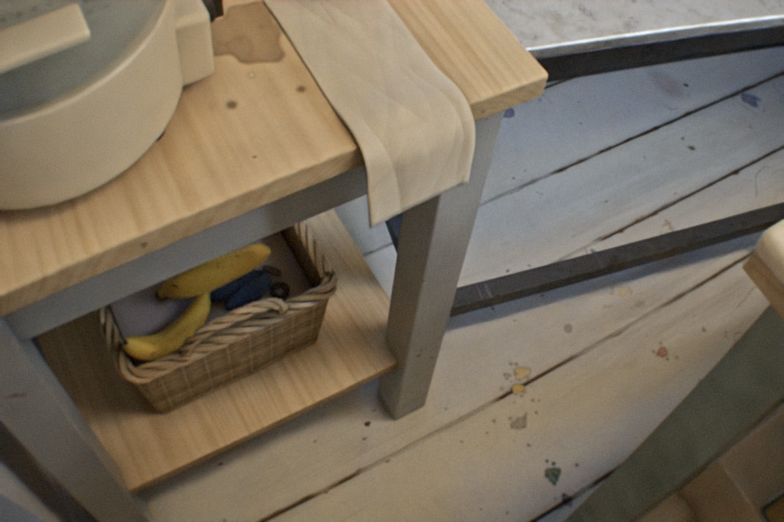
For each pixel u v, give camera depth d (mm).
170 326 996
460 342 1437
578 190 1657
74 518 1048
